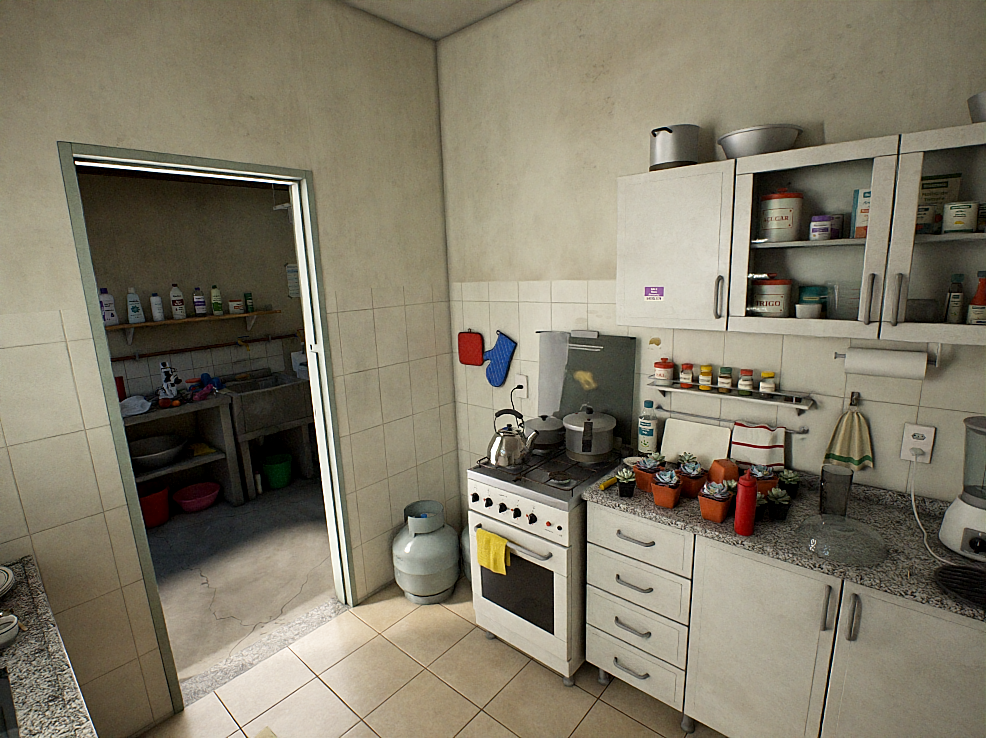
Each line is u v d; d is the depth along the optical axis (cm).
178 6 166.4
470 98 245.4
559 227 225.2
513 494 193.2
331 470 239.1
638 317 177.2
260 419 370.6
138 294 352.1
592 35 198.5
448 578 249.1
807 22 151.7
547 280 234.7
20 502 149.1
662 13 179.4
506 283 251.5
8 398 144.7
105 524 167.0
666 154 167.5
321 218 216.2
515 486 191.6
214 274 389.7
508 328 256.0
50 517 155.2
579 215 217.4
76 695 95.8
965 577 119.0
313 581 274.0
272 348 431.6
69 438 157.1
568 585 183.2
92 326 158.5
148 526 338.2
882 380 156.0
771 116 163.1
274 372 436.0
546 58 213.9
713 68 171.9
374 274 240.5
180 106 170.7
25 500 150.0
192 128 174.3
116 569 170.7
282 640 229.3
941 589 117.3
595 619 188.2
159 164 170.2
